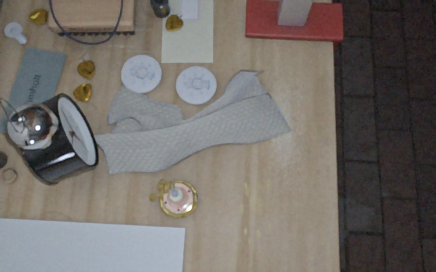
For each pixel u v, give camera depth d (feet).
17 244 1.699
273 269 1.673
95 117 1.859
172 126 1.655
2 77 1.916
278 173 1.784
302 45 1.956
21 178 1.782
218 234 1.713
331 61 1.932
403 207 4.606
